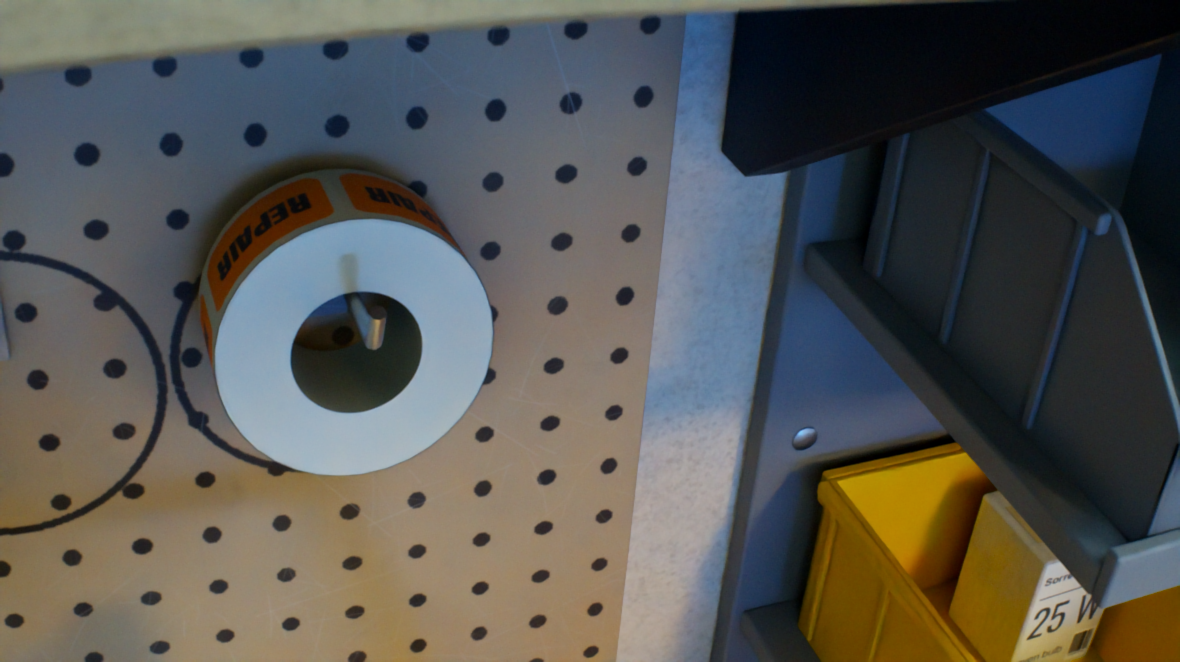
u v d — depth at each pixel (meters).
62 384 0.441
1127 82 0.516
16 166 0.396
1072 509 0.409
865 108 0.411
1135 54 0.306
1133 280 0.381
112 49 0.153
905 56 0.387
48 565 0.476
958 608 0.621
